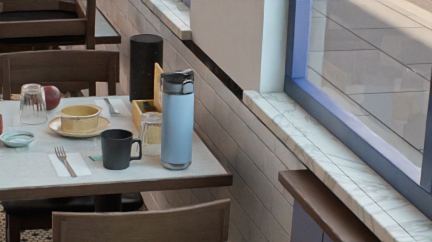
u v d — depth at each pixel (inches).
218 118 124.63
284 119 102.13
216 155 116.07
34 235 165.42
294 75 108.15
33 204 131.18
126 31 172.52
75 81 146.04
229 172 111.49
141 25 161.69
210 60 126.66
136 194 135.68
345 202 86.07
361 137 92.32
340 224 84.61
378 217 80.98
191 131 110.86
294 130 99.22
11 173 108.66
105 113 127.57
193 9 132.82
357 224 84.74
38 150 115.13
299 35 106.99
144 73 129.42
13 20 163.95
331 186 88.76
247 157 114.84
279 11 107.75
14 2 167.85
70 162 111.94
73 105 122.32
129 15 169.69
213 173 110.99
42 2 169.08
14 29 154.79
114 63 145.39
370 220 81.55
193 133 122.45
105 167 110.94
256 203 112.62
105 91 192.81
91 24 156.95
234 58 117.54
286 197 103.62
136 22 164.95
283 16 108.03
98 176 108.90
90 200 133.07
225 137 122.30
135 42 128.72
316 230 89.88
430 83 79.56
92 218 93.86
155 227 95.45
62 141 118.09
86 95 212.91
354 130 93.85
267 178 109.06
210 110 127.71
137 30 164.92
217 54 123.75
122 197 134.33
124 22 173.70
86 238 94.56
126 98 133.80
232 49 118.09
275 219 107.29
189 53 135.69
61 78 145.46
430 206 80.48
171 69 145.30
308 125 100.74
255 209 113.04
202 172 111.13
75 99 132.59
